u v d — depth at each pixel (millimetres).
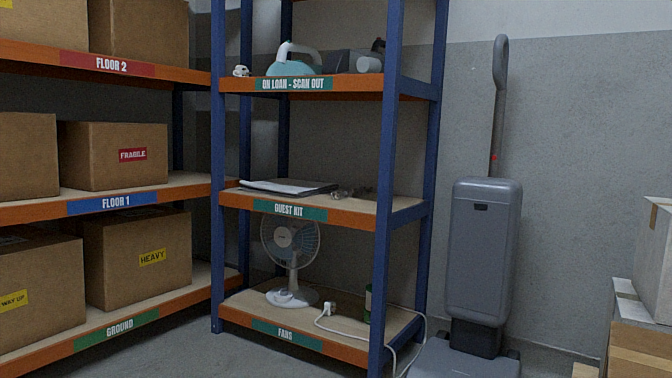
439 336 1531
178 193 1591
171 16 1598
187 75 1568
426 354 1429
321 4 1764
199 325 1735
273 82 1408
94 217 1574
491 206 1301
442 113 1559
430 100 1540
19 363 1196
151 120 1983
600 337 1378
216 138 1558
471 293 1364
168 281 1689
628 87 1274
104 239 1456
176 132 2069
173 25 1610
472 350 1422
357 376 1426
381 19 1640
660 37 1224
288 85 1380
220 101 1547
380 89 1222
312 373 1433
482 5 1454
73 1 1256
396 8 1170
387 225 1258
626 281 1204
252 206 1510
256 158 2022
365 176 1743
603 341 1246
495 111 1389
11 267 1201
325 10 1757
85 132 1374
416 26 1575
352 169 1770
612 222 1329
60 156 1451
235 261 2160
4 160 1170
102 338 1398
